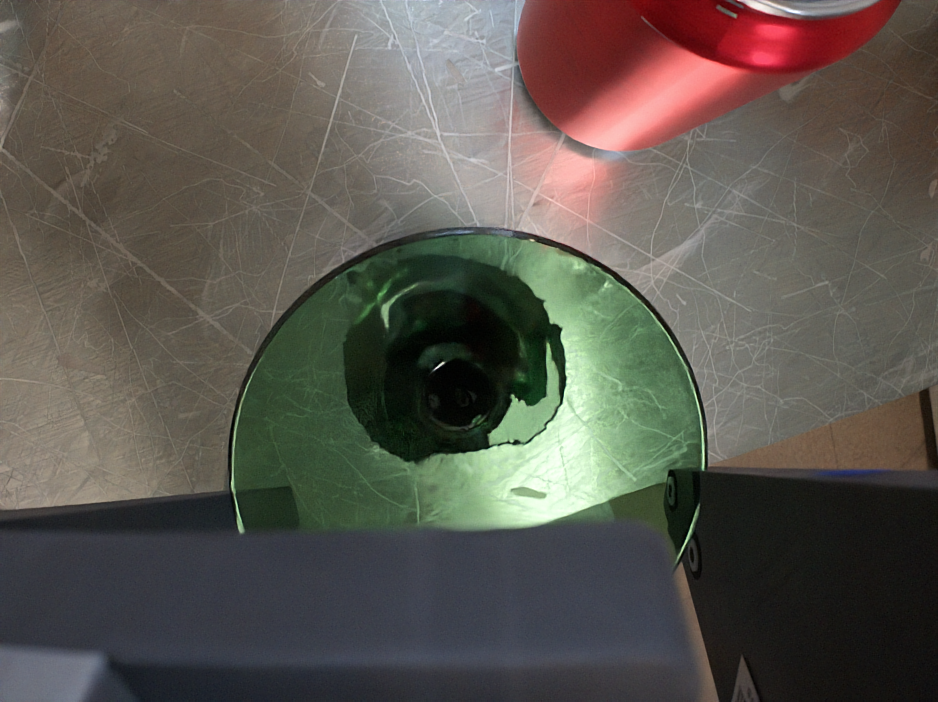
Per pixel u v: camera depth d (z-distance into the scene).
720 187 0.222
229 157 0.218
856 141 0.221
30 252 0.221
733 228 0.224
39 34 0.210
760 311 0.229
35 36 0.210
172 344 0.227
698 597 0.109
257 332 0.227
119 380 0.228
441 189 0.221
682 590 1.190
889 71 0.217
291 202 0.221
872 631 0.052
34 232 0.220
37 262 0.221
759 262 0.226
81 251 0.221
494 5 0.212
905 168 0.222
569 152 0.220
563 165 0.220
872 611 0.052
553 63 0.167
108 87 0.214
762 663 0.079
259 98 0.215
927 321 0.231
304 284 0.225
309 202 0.221
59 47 0.211
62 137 0.216
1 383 0.227
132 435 0.231
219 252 0.222
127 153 0.217
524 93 0.217
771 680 0.075
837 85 0.218
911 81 0.218
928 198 0.224
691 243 0.225
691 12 0.107
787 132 0.220
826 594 0.061
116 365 0.227
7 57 0.211
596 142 0.202
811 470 0.083
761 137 0.220
